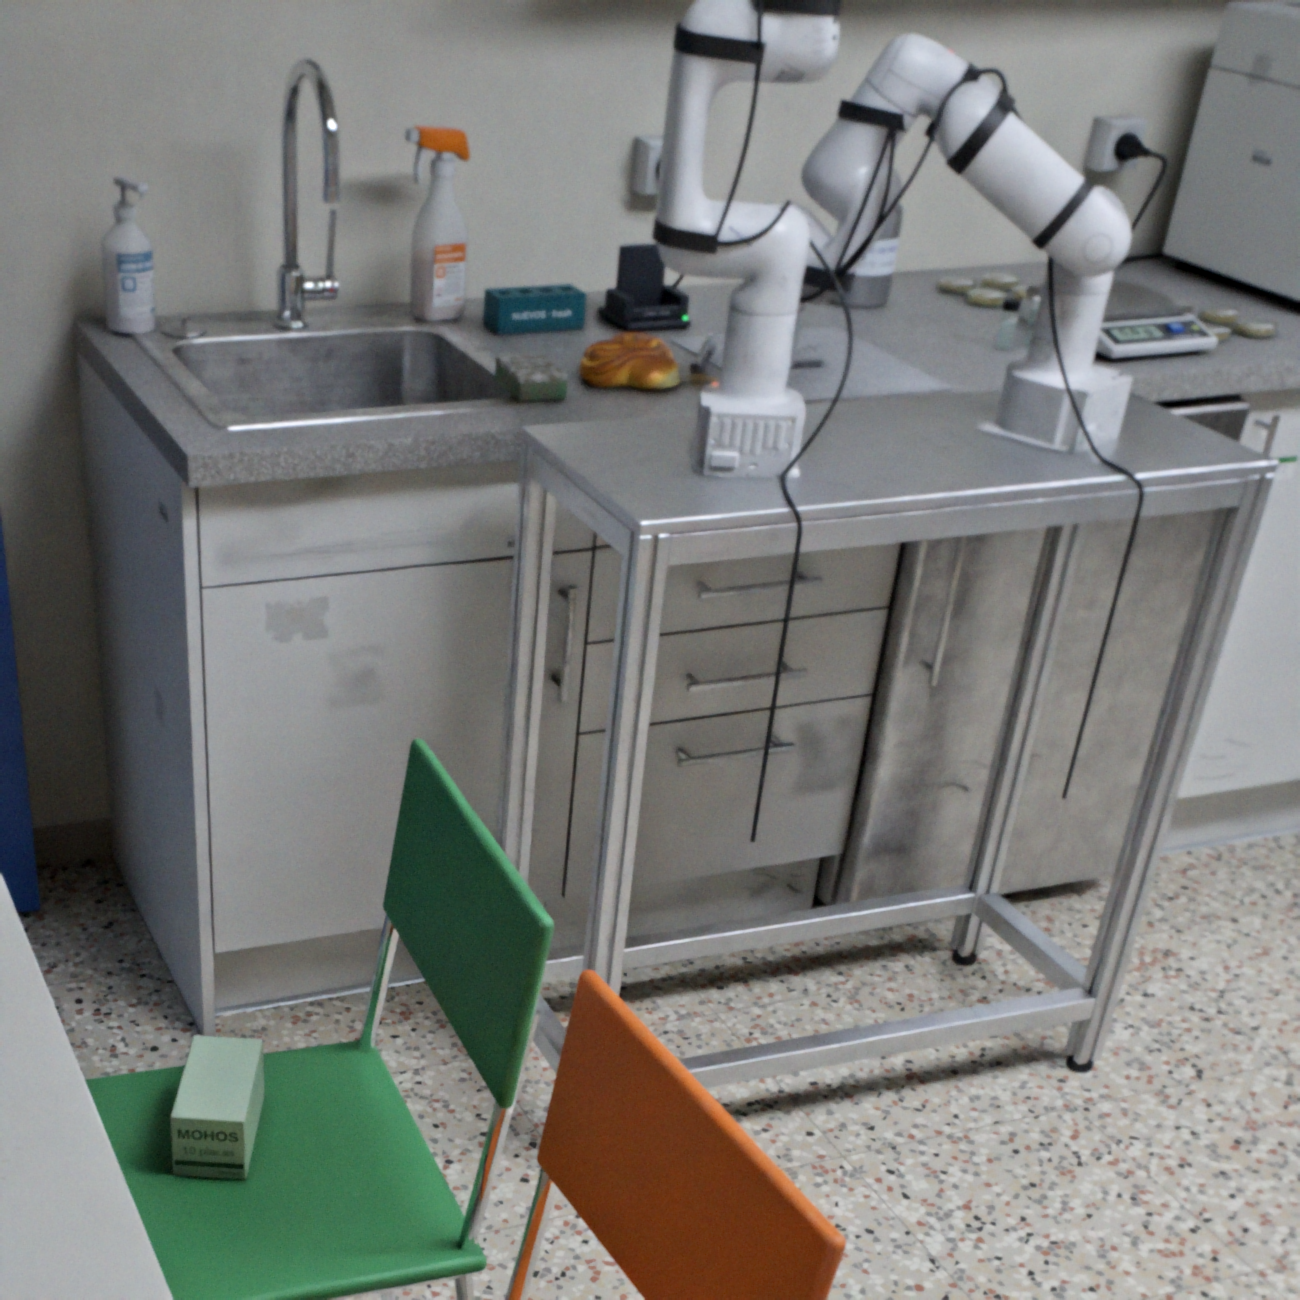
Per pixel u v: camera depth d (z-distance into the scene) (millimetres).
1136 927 2858
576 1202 1676
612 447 2433
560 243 3134
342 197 2976
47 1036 1664
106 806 3410
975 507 2354
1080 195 2263
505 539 2695
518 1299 1802
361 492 2583
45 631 3193
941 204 3331
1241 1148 2861
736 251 2244
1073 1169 2805
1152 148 3414
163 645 2757
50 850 3413
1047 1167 2807
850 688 3051
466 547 2681
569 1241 2633
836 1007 3137
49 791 3356
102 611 3126
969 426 2549
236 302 3007
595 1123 1633
